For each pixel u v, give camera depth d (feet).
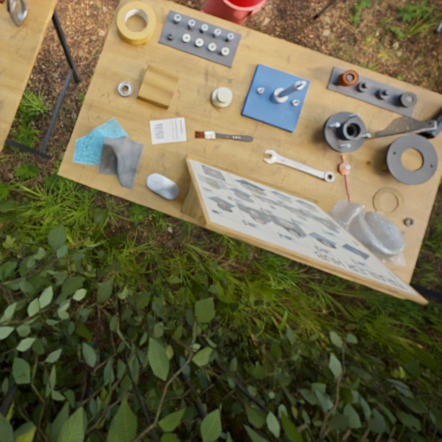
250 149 2.222
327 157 2.216
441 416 2.773
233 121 2.233
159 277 3.176
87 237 3.871
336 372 2.261
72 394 1.781
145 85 2.150
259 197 1.844
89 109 2.242
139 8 2.198
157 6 2.280
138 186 2.211
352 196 2.201
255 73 2.217
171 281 3.030
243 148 2.222
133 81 2.251
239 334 3.859
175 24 2.258
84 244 4.248
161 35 2.255
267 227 1.442
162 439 1.411
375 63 4.598
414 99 2.162
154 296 3.910
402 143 2.107
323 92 2.241
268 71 2.211
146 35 2.188
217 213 1.403
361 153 2.216
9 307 2.036
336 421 1.992
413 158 2.115
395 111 2.218
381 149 2.217
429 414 2.265
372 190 2.202
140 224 4.667
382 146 2.218
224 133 2.229
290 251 1.282
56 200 4.407
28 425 1.534
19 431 1.490
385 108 2.221
